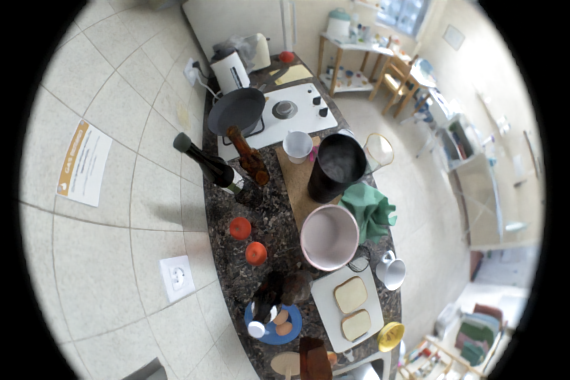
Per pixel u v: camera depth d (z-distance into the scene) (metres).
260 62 0.541
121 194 0.125
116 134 0.110
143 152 0.186
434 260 0.951
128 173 0.144
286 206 0.418
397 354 0.218
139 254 0.138
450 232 0.966
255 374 0.247
